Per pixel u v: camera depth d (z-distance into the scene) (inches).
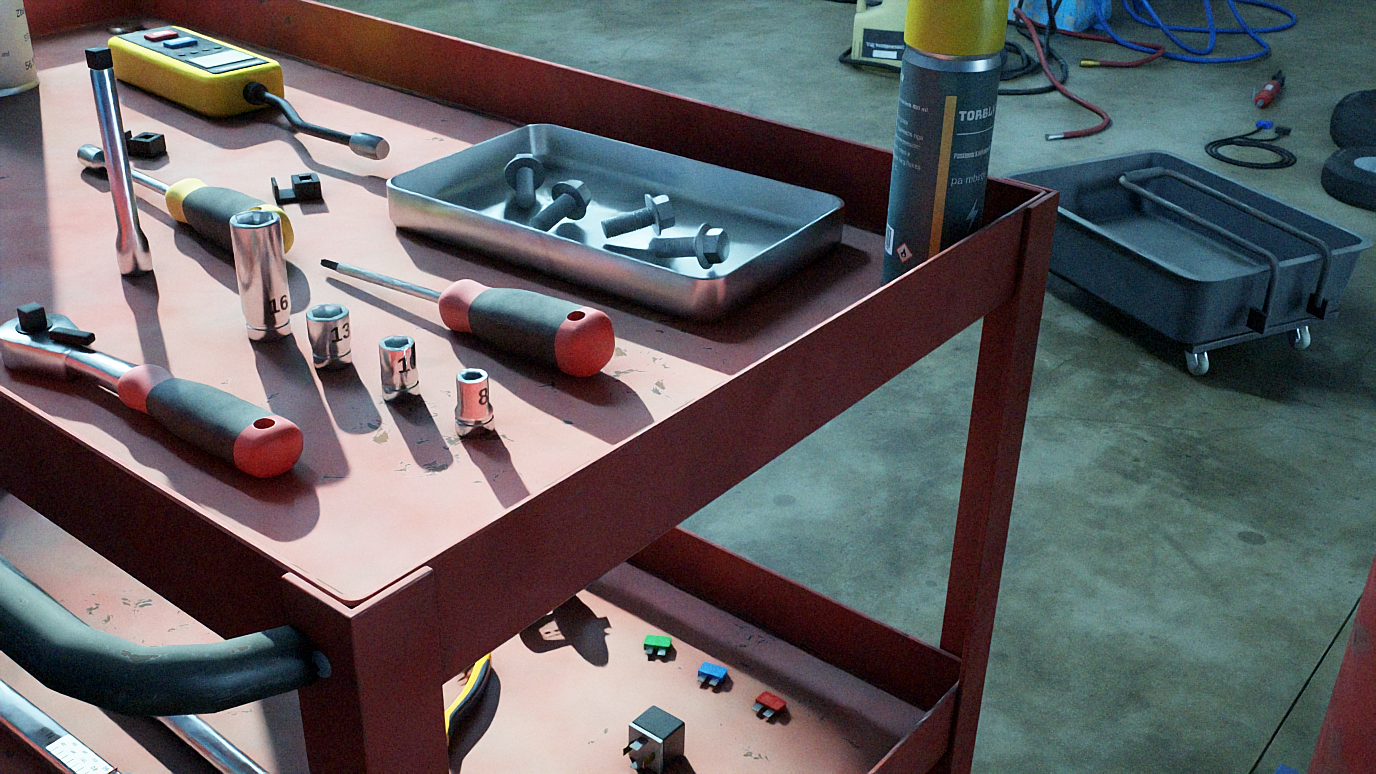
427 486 23.61
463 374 24.82
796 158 34.73
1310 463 85.08
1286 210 100.90
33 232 32.80
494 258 31.81
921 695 38.65
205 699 16.98
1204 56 166.35
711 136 36.17
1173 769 61.94
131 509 20.48
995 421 34.03
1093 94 151.68
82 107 41.06
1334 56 167.74
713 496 23.53
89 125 39.64
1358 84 157.46
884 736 37.62
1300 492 82.18
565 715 38.08
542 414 25.82
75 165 36.78
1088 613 71.66
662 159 35.34
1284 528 78.83
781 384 24.15
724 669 39.59
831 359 25.29
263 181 36.03
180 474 23.77
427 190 34.43
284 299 27.91
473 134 39.62
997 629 70.36
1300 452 86.20
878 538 77.15
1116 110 146.81
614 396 26.47
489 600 19.59
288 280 30.74
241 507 22.94
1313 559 76.24
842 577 73.93
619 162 36.18
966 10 27.33
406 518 22.76
